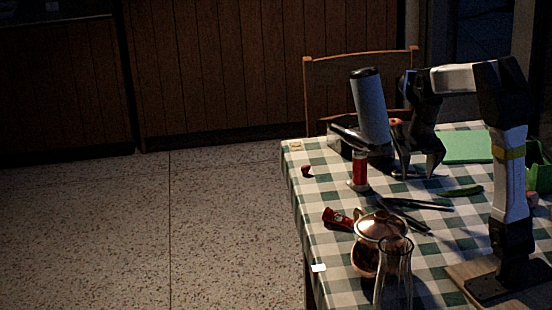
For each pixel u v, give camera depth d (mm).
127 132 3690
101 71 3527
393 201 1879
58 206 3411
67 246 3131
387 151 2022
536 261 1613
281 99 3730
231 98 3696
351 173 2028
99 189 3524
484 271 1611
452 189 1930
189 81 3627
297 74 3678
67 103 3580
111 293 2847
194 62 3585
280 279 2873
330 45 3628
